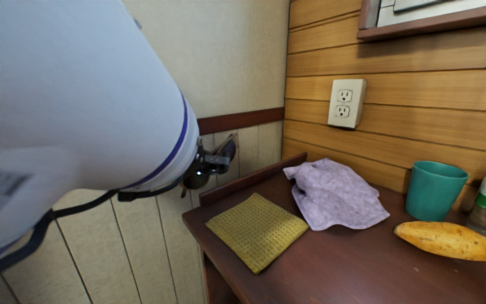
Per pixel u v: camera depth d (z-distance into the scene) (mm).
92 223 380
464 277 255
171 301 562
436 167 371
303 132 631
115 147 83
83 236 376
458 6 322
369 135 480
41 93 50
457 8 323
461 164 367
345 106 477
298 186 453
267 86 595
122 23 71
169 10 373
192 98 448
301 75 590
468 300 229
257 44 530
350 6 450
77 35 53
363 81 445
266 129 642
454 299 230
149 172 121
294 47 587
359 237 323
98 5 59
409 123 414
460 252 259
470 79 335
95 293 417
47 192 73
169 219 490
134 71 77
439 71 364
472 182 361
